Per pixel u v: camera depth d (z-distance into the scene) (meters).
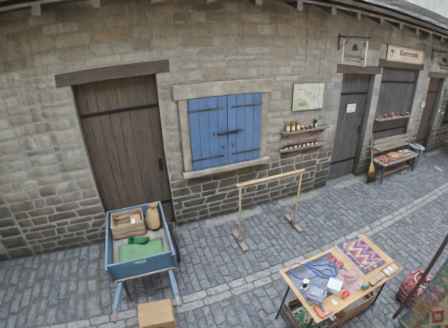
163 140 3.143
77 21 2.141
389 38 3.851
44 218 2.858
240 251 3.308
